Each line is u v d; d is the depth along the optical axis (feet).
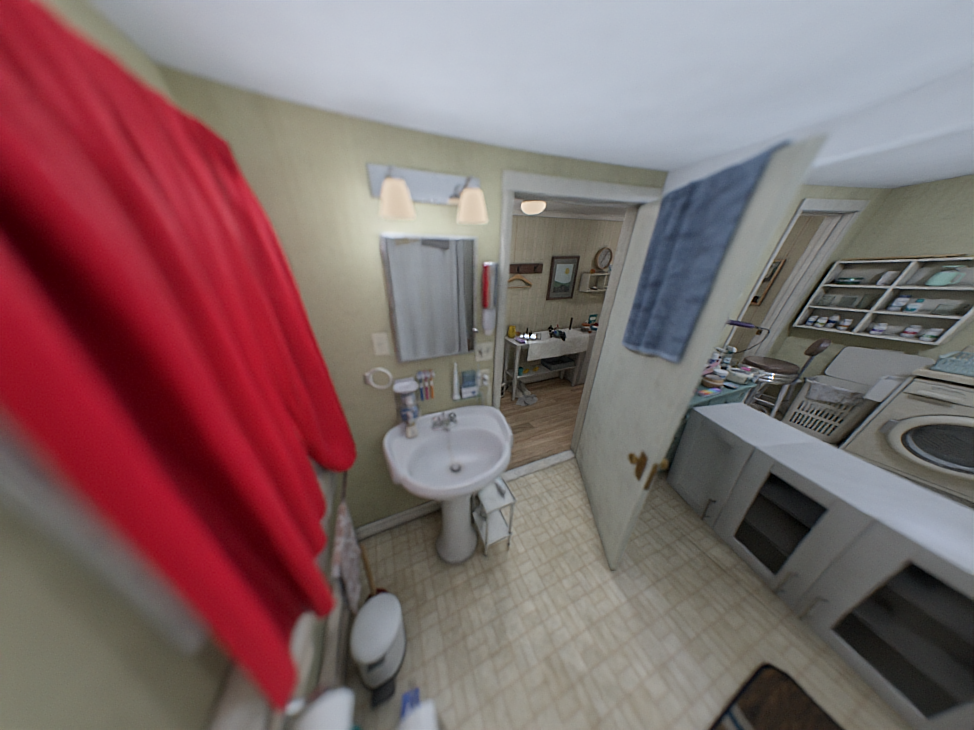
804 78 2.502
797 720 3.734
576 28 1.794
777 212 2.425
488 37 1.847
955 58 2.569
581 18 1.729
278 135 2.727
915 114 2.935
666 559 5.257
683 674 3.962
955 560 3.283
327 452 3.298
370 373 4.017
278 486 2.192
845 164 5.146
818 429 8.702
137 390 1.222
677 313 3.400
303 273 3.247
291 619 2.165
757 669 4.055
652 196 4.779
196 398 1.285
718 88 2.499
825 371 9.008
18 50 1.155
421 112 2.754
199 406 1.299
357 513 5.199
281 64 2.200
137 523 1.148
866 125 3.135
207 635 1.801
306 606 2.238
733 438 5.120
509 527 5.142
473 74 2.188
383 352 4.032
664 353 3.571
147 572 1.396
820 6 1.841
